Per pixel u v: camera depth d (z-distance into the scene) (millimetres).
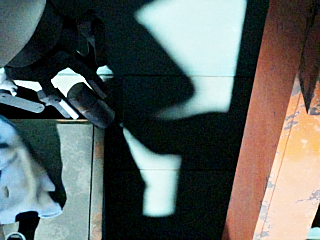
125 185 1084
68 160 865
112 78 911
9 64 641
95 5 823
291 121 459
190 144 1016
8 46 424
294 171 499
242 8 833
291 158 487
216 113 969
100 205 826
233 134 1002
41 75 676
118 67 899
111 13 833
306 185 512
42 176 807
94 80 734
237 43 874
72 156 870
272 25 496
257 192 547
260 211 535
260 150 538
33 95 720
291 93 439
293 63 433
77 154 873
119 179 1072
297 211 536
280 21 470
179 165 1051
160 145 1016
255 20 847
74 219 805
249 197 582
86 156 871
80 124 908
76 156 871
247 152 595
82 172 854
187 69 905
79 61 692
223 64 900
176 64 898
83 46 870
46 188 809
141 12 833
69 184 840
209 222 1167
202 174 1069
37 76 674
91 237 794
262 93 532
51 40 634
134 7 827
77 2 818
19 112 953
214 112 967
